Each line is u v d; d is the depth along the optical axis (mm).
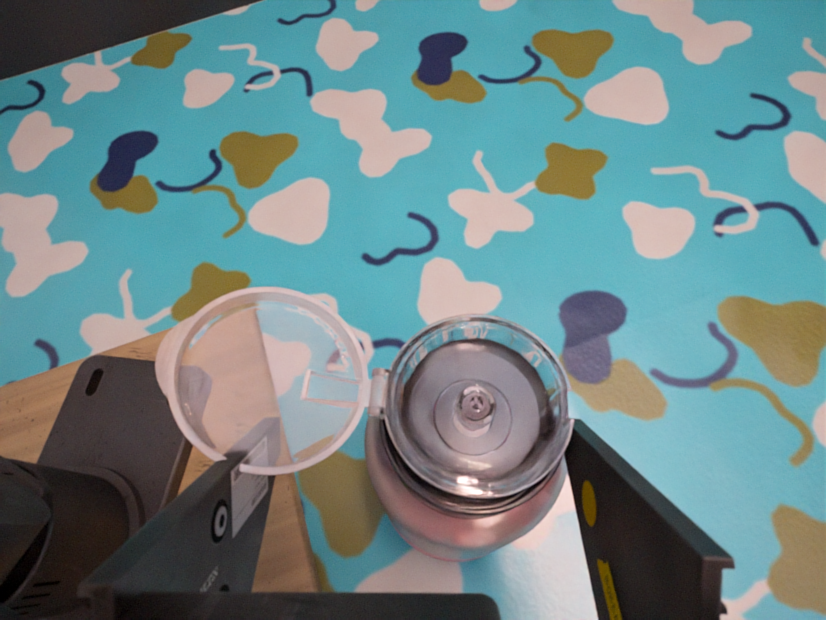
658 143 342
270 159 368
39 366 316
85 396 283
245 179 362
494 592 243
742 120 343
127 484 255
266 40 421
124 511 246
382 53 402
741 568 238
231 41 424
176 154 378
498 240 323
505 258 317
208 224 349
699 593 76
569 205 328
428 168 351
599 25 392
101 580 70
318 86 394
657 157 337
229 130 383
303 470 275
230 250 338
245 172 365
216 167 369
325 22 423
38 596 202
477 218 331
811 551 239
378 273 321
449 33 404
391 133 367
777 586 234
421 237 329
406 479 136
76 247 351
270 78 402
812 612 229
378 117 375
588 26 393
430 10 417
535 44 390
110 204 364
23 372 315
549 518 254
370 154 361
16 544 158
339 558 255
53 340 322
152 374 285
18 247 355
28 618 212
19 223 364
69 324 326
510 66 384
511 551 250
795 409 265
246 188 359
